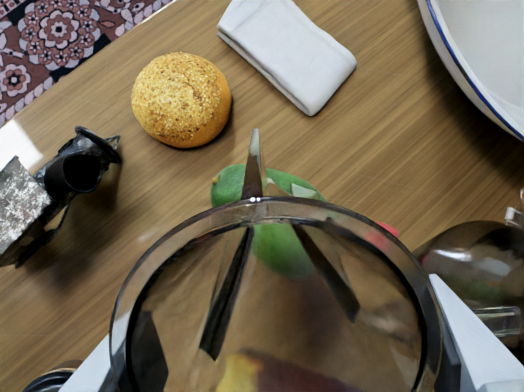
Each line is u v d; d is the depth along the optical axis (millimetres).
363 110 484
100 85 436
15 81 1222
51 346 416
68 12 1256
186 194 447
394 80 493
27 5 1235
